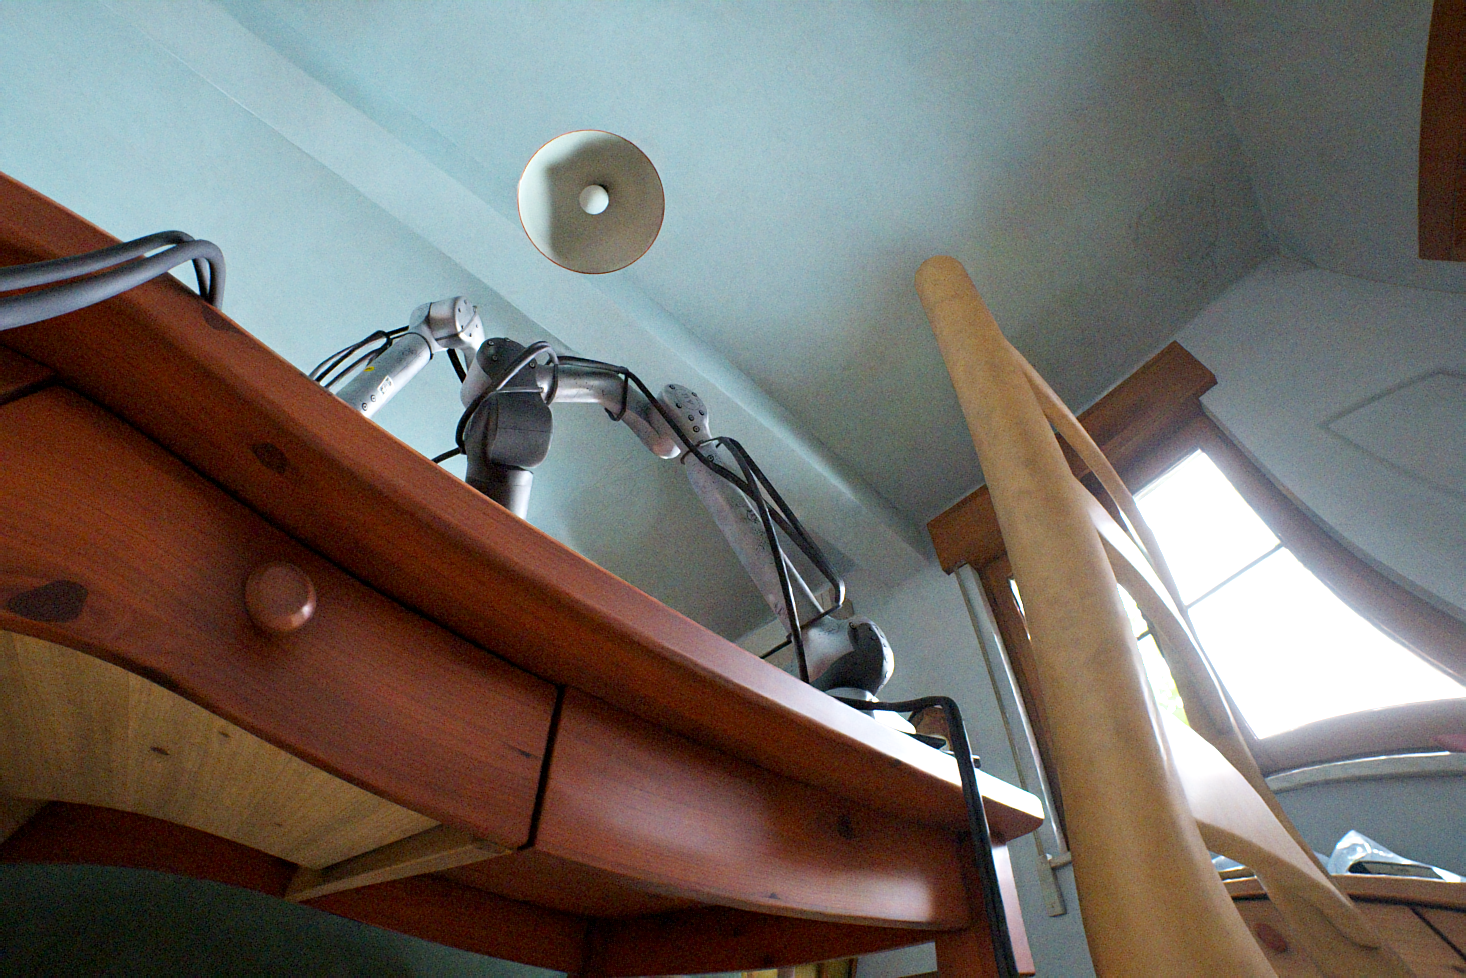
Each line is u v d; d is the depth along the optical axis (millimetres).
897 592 2845
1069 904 1404
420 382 2530
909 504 2902
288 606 199
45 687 219
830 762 373
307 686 213
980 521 2603
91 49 1600
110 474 190
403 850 315
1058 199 1933
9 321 118
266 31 1431
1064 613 152
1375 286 1598
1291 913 247
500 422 517
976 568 2623
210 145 1796
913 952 1667
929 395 2510
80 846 458
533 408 547
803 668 529
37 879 510
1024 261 2105
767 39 1673
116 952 514
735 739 352
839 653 557
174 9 1336
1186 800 107
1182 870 94
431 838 291
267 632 209
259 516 239
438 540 249
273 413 209
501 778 254
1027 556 175
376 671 242
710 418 2298
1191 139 1701
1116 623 143
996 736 1997
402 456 246
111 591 171
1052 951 1355
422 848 293
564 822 259
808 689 357
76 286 131
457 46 1665
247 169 1872
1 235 160
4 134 1775
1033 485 187
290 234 2068
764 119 1848
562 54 1708
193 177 1870
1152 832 101
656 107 1831
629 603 295
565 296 1998
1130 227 1959
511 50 1690
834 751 362
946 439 2651
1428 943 705
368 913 590
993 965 380
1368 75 1251
